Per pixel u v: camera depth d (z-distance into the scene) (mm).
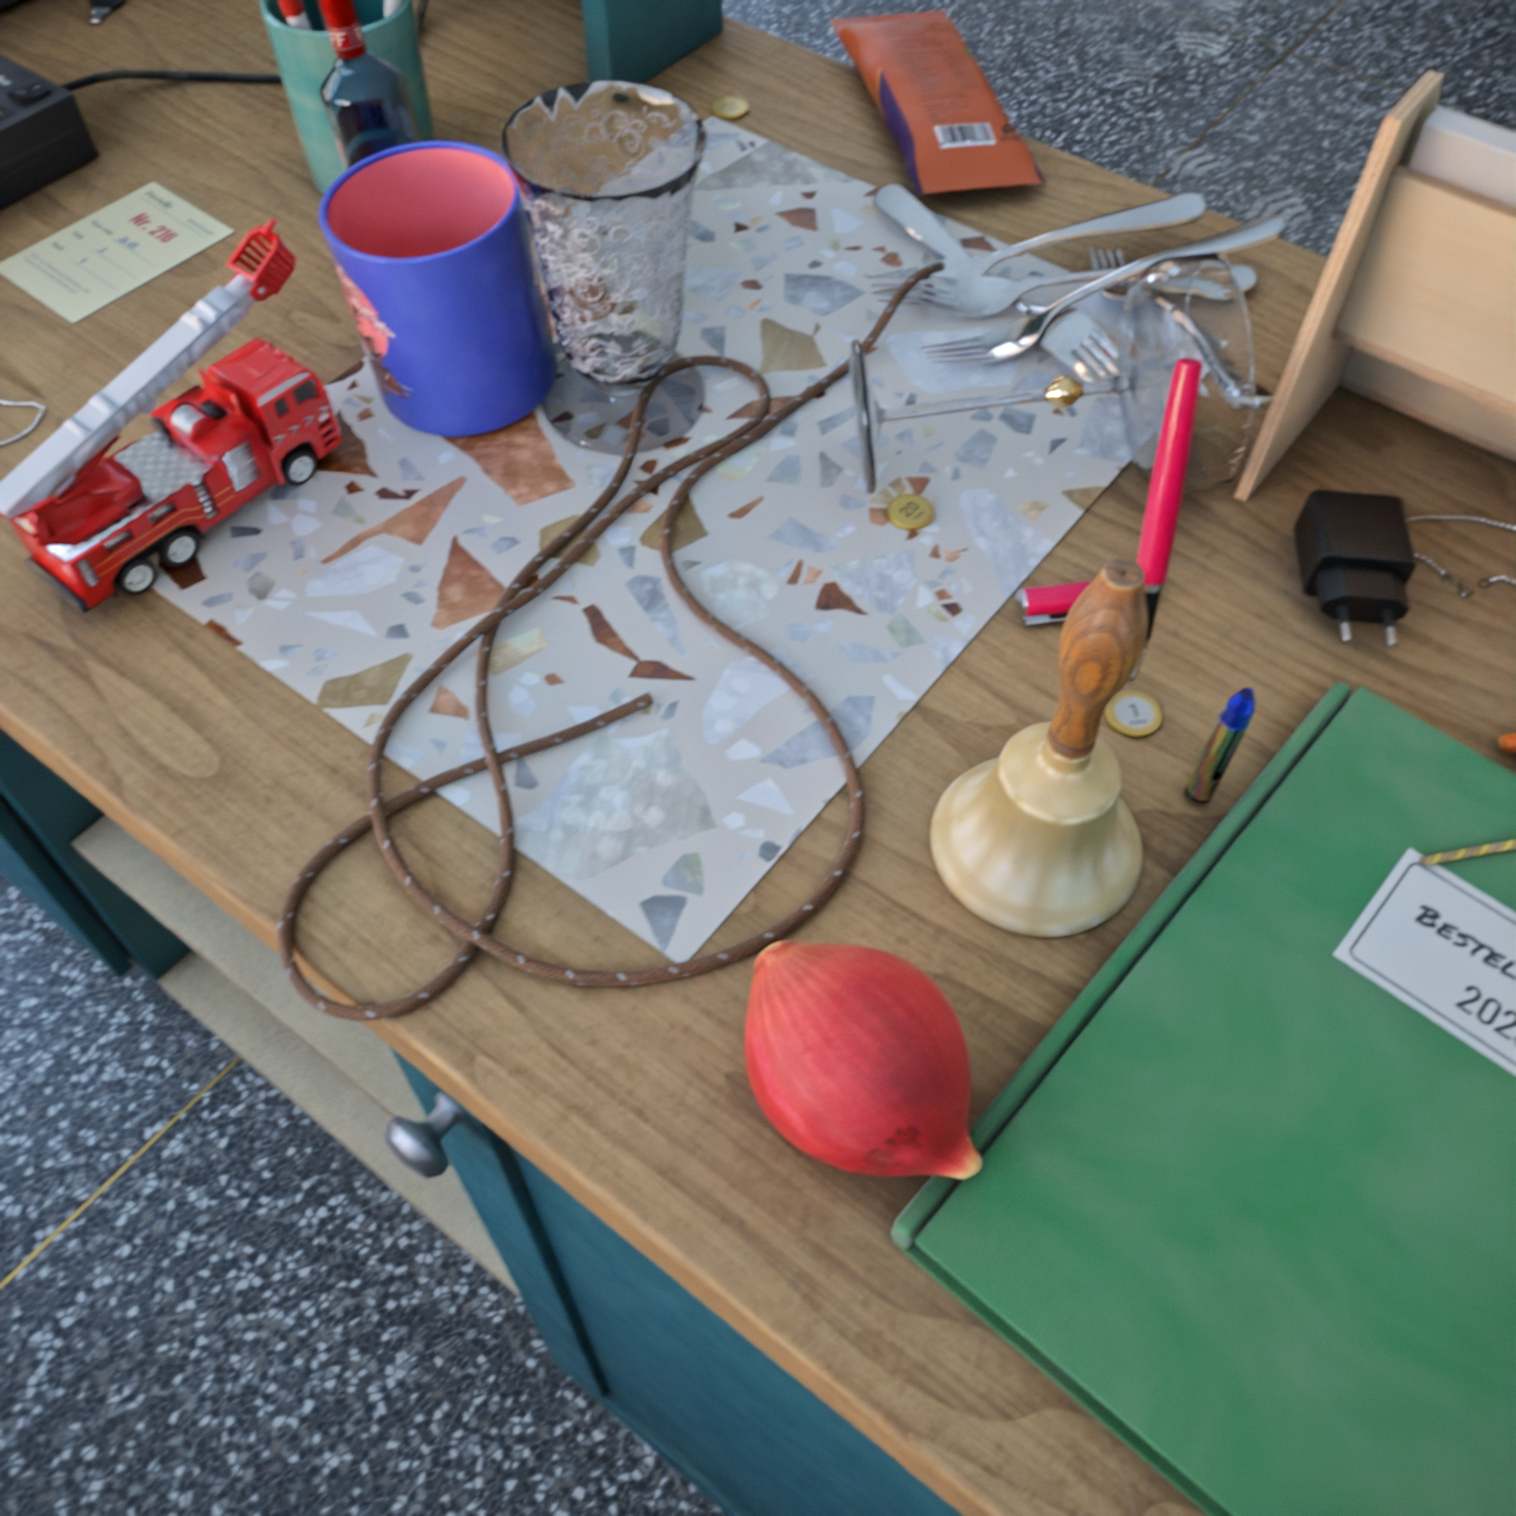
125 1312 1324
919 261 758
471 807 552
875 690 587
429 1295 1335
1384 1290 430
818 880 535
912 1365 434
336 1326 1318
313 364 707
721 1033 498
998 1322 439
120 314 729
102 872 1260
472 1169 735
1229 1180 449
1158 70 2624
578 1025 499
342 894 530
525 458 667
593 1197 469
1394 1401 412
